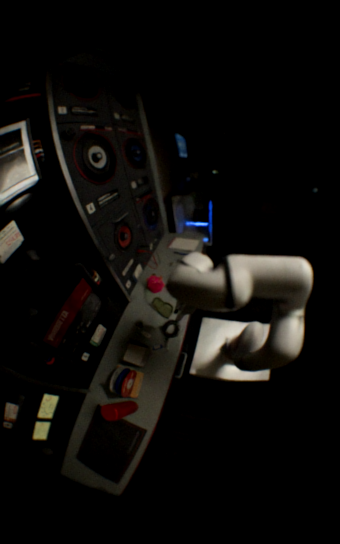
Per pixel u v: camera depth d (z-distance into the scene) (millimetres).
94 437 183
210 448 388
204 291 219
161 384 402
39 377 191
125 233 629
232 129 2576
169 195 2032
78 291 351
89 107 203
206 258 297
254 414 564
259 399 669
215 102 1834
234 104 1725
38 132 113
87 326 381
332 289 1128
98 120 281
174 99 1605
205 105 2128
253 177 3579
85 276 378
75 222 365
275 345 163
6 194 107
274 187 3457
